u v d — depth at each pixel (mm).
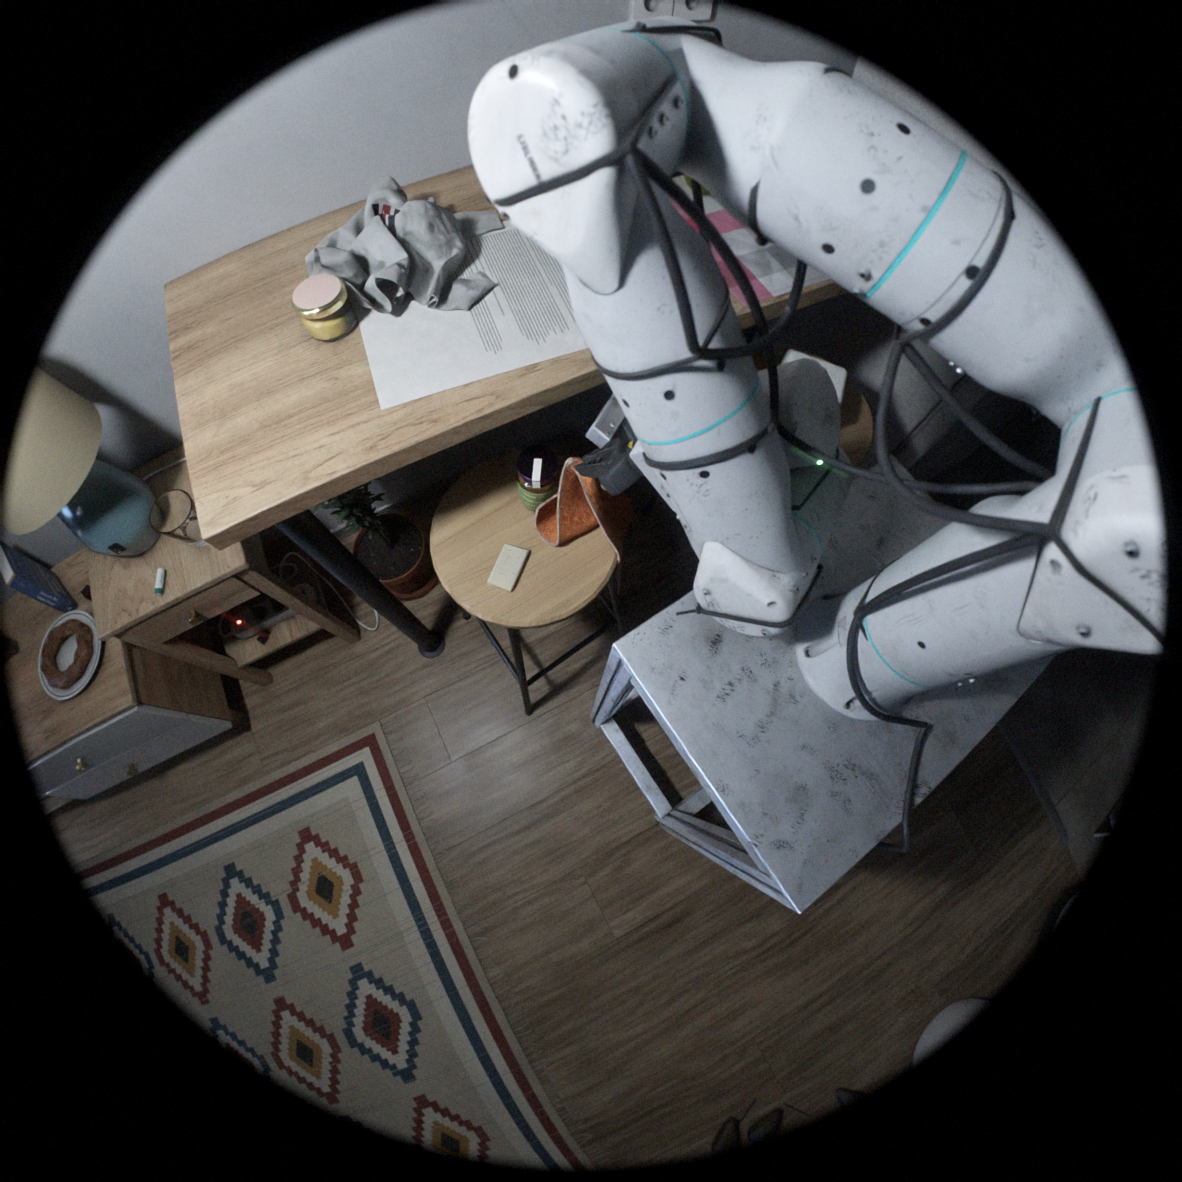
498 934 1199
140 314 733
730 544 431
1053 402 269
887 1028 1110
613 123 218
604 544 858
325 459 596
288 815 1277
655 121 239
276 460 595
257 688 1397
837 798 520
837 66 886
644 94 228
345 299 625
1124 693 1419
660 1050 1107
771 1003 1145
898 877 1249
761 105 234
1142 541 191
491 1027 1117
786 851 502
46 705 877
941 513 275
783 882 491
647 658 570
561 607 818
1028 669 570
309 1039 1082
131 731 966
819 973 1169
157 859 1216
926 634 386
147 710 937
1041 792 1317
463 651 1447
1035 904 1204
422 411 622
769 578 444
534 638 1464
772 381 395
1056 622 267
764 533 420
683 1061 1097
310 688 1401
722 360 335
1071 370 238
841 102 217
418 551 1376
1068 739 1372
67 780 987
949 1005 1105
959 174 213
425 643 1347
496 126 238
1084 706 1407
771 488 401
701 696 556
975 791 1325
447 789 1319
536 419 1543
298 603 1118
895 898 1230
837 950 1188
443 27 593
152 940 1134
